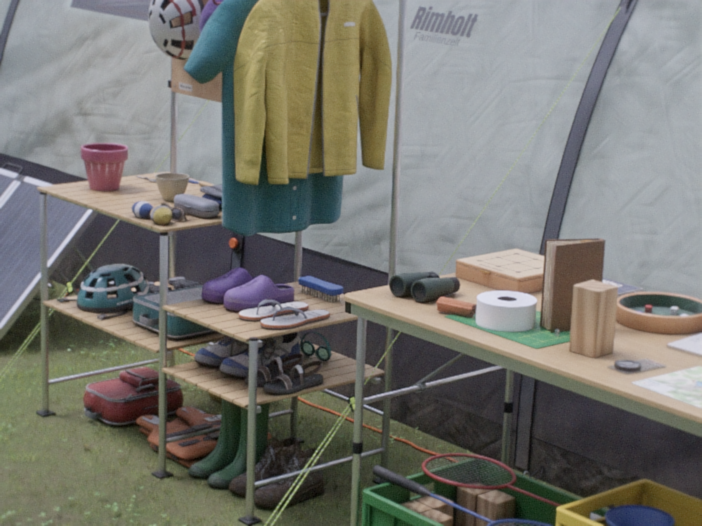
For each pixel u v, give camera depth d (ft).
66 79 22.066
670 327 12.497
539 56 16.201
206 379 15.053
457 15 17.277
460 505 14.188
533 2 16.597
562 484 15.642
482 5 17.100
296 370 14.958
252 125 13.951
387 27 17.887
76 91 21.856
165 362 15.357
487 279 13.685
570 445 15.512
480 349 12.203
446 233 16.703
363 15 14.588
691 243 14.501
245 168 14.085
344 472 15.884
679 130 14.786
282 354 15.360
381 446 15.564
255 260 18.902
